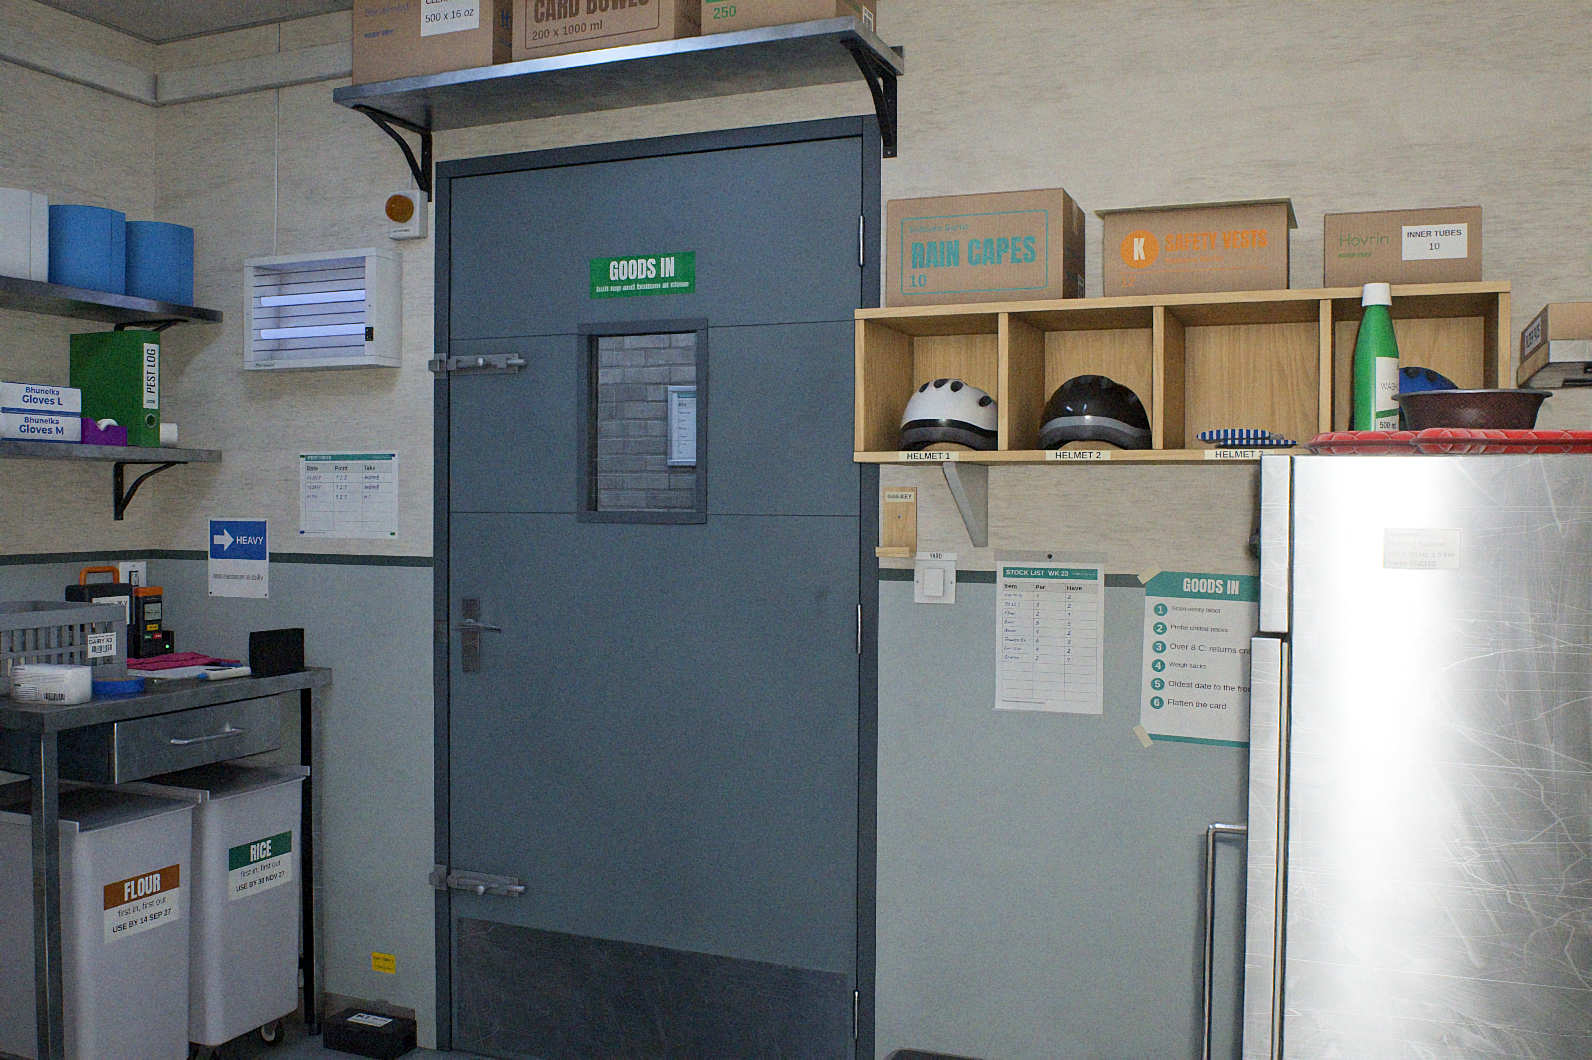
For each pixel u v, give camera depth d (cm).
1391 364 167.0
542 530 317.2
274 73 339.9
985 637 277.5
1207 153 259.7
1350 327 249.8
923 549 282.2
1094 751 269.4
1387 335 167.3
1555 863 127.1
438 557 327.9
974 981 279.2
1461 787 130.2
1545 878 127.5
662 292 304.6
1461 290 215.3
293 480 344.5
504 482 321.0
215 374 354.1
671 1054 306.2
